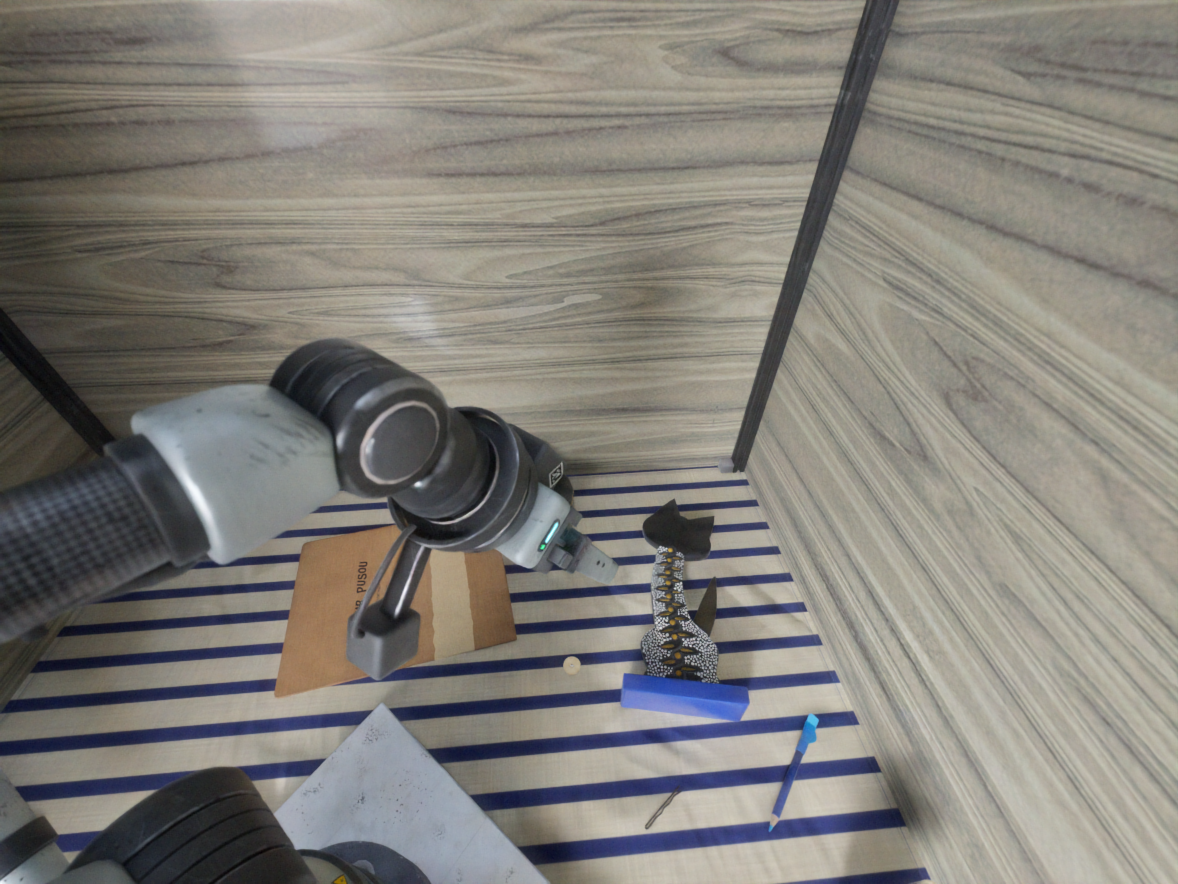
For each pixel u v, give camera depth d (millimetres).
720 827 464
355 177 490
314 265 545
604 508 754
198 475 119
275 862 201
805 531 621
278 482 132
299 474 136
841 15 434
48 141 450
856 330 497
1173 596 253
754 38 440
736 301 617
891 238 441
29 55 410
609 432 751
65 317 563
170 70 423
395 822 455
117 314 565
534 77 447
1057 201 298
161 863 188
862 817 469
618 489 783
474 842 444
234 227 512
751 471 778
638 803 479
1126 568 273
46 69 417
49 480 112
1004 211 333
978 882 385
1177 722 254
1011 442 337
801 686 558
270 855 203
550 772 498
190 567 147
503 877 426
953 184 372
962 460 378
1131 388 266
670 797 481
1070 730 308
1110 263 272
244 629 613
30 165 462
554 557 260
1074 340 293
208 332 589
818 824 465
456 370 653
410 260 550
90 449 667
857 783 489
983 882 380
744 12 427
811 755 508
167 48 414
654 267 578
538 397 695
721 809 475
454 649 589
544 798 482
